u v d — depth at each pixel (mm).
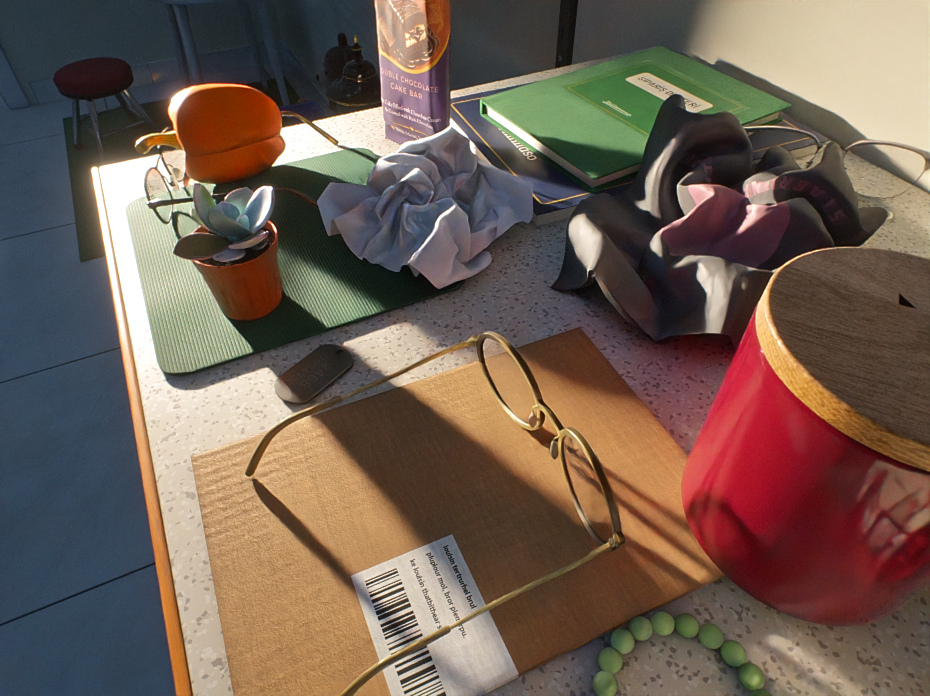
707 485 291
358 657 278
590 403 374
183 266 470
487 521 322
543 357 400
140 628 1093
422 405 374
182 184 554
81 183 2069
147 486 344
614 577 301
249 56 2683
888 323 242
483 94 644
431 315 435
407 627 286
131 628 1094
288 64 2684
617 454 349
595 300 444
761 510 261
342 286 453
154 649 1069
